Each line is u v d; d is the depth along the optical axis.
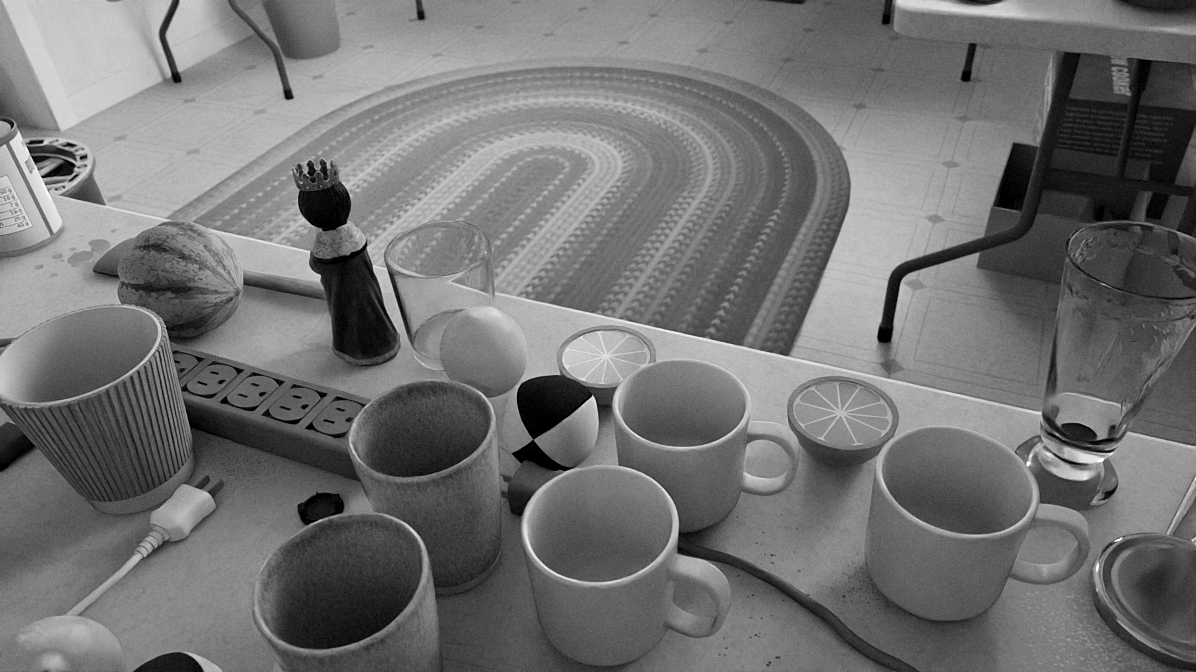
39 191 0.874
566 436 0.579
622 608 0.450
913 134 2.619
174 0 2.999
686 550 0.547
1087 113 2.114
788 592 0.525
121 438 0.560
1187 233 1.510
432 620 0.430
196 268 0.711
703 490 0.529
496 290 2.087
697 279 2.082
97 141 2.864
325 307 0.783
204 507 0.592
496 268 2.160
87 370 0.617
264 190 2.532
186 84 3.209
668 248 2.192
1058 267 1.985
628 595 0.445
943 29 1.301
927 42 3.173
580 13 3.598
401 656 0.410
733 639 0.507
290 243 2.299
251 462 0.638
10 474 0.640
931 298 1.990
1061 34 1.243
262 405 0.639
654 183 2.452
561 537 0.517
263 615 0.410
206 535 0.587
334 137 2.784
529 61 3.204
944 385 1.765
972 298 1.983
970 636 0.501
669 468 0.516
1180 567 0.515
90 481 0.575
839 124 2.695
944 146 2.551
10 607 0.549
